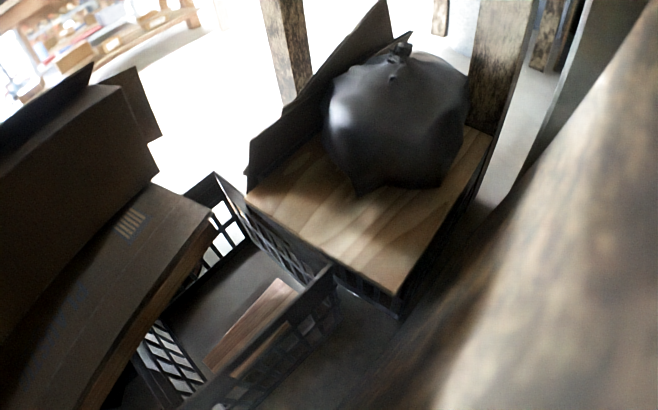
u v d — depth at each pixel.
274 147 0.532
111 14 2.529
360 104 0.387
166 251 0.375
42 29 3.028
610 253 0.102
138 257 0.373
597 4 0.221
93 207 0.369
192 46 1.814
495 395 0.119
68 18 4.549
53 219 0.310
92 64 0.328
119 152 0.384
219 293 0.718
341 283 0.705
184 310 0.694
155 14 1.740
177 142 1.118
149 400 0.563
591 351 0.078
